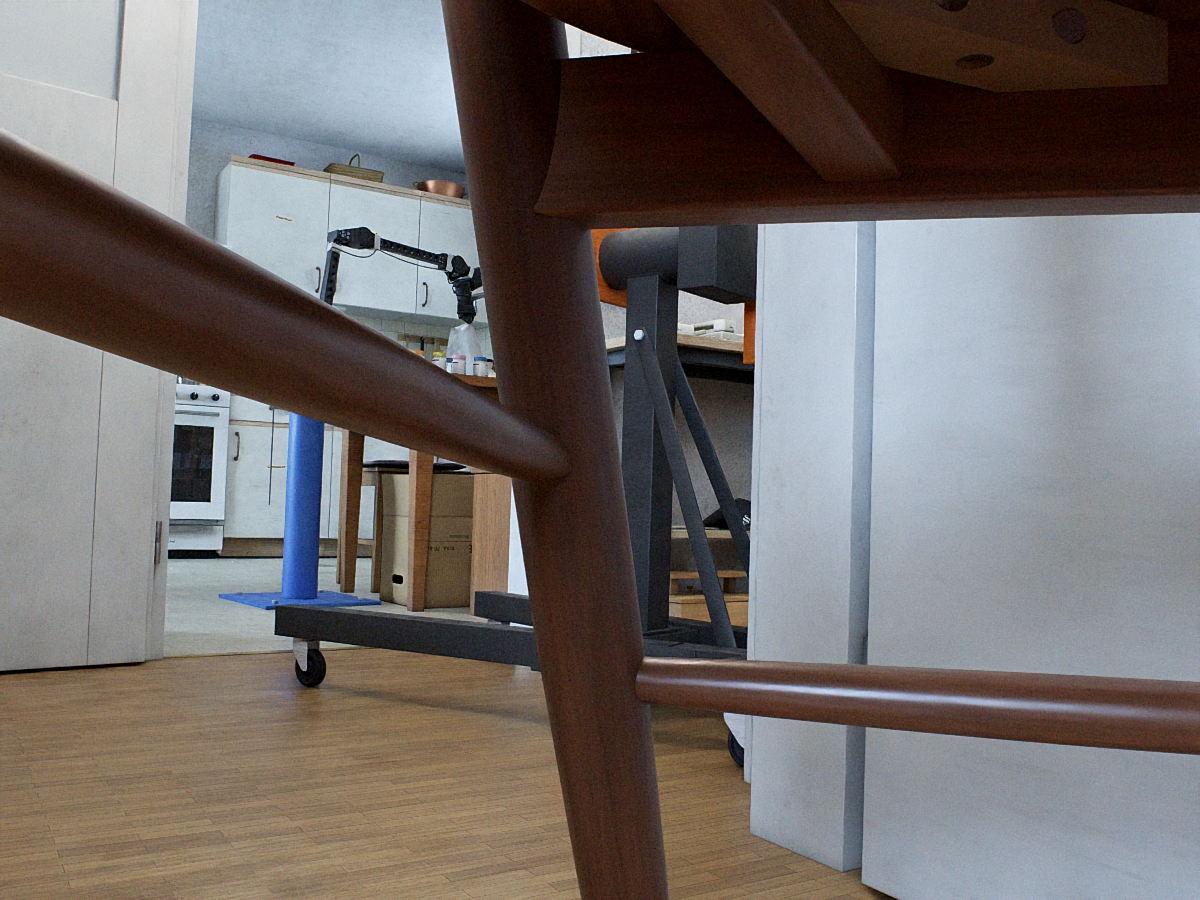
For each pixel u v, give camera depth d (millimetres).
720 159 357
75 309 160
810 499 1141
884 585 1016
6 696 1792
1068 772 835
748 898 995
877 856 1004
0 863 1010
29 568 2019
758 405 1401
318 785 1329
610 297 1940
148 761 1411
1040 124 333
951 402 957
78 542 2077
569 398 387
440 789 1332
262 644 2506
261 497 5461
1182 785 755
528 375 386
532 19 363
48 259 150
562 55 374
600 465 396
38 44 2058
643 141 364
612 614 406
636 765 421
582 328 386
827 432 1124
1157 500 784
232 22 4636
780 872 1069
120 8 2158
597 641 405
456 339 4013
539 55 366
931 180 340
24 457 2017
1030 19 303
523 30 362
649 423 1832
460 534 3476
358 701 1870
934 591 963
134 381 2150
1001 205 342
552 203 371
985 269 932
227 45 4882
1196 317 765
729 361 2700
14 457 2005
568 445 390
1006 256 913
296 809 1225
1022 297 897
